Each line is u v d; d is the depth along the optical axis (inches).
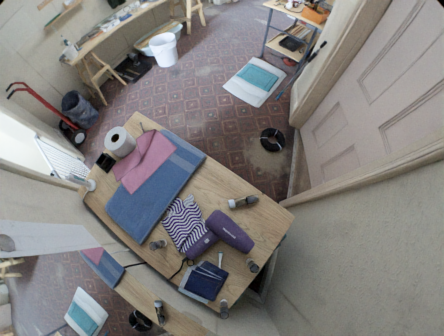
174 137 28.91
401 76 15.05
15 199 12.31
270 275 50.40
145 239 27.22
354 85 29.02
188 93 67.13
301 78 55.54
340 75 32.88
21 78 26.91
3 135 23.66
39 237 6.44
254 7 81.19
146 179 27.96
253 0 83.96
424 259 8.01
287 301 34.66
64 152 49.21
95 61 55.98
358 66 25.14
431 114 11.87
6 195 10.90
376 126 26.20
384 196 15.71
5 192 10.93
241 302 40.71
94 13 33.62
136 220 27.09
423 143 9.17
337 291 20.04
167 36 59.17
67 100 54.37
